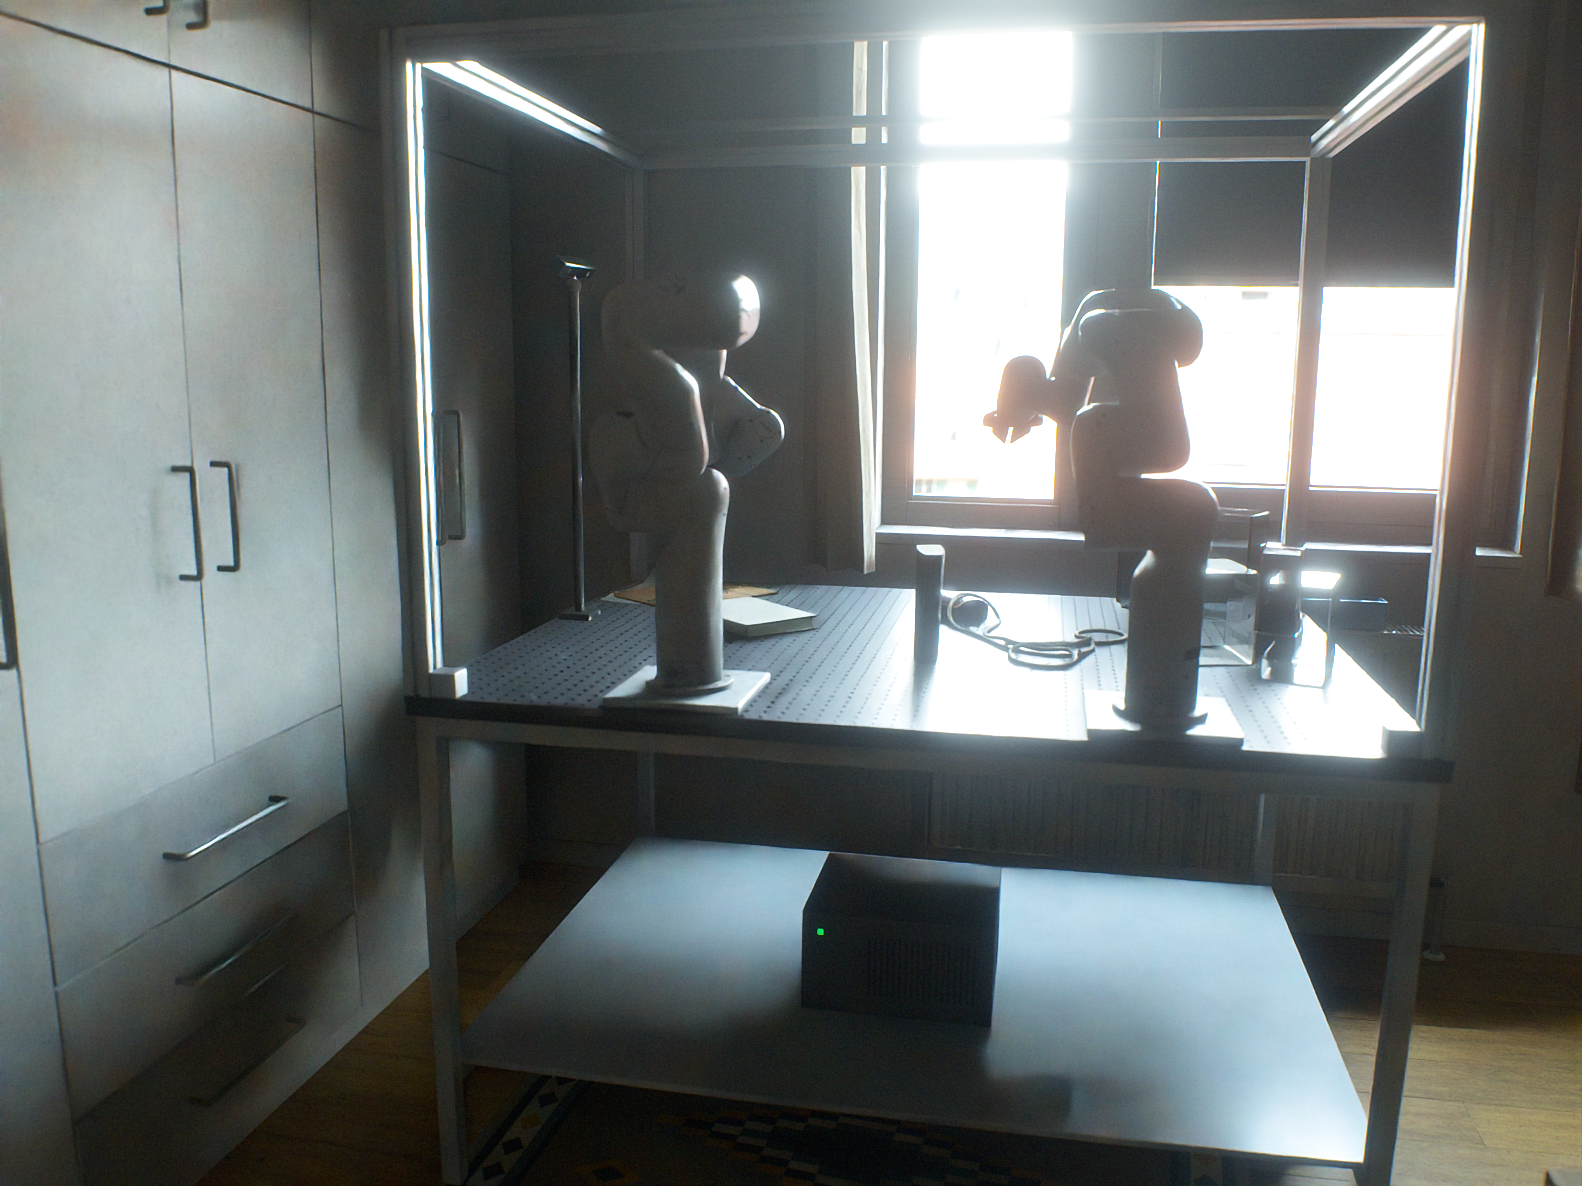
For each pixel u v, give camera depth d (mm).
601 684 1870
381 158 2311
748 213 2898
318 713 2203
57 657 1606
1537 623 2670
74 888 1649
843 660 2033
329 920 2261
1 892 1528
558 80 2942
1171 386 1664
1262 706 1769
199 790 1896
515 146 2992
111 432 1682
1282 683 1899
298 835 2157
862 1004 2072
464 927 2862
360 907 2364
